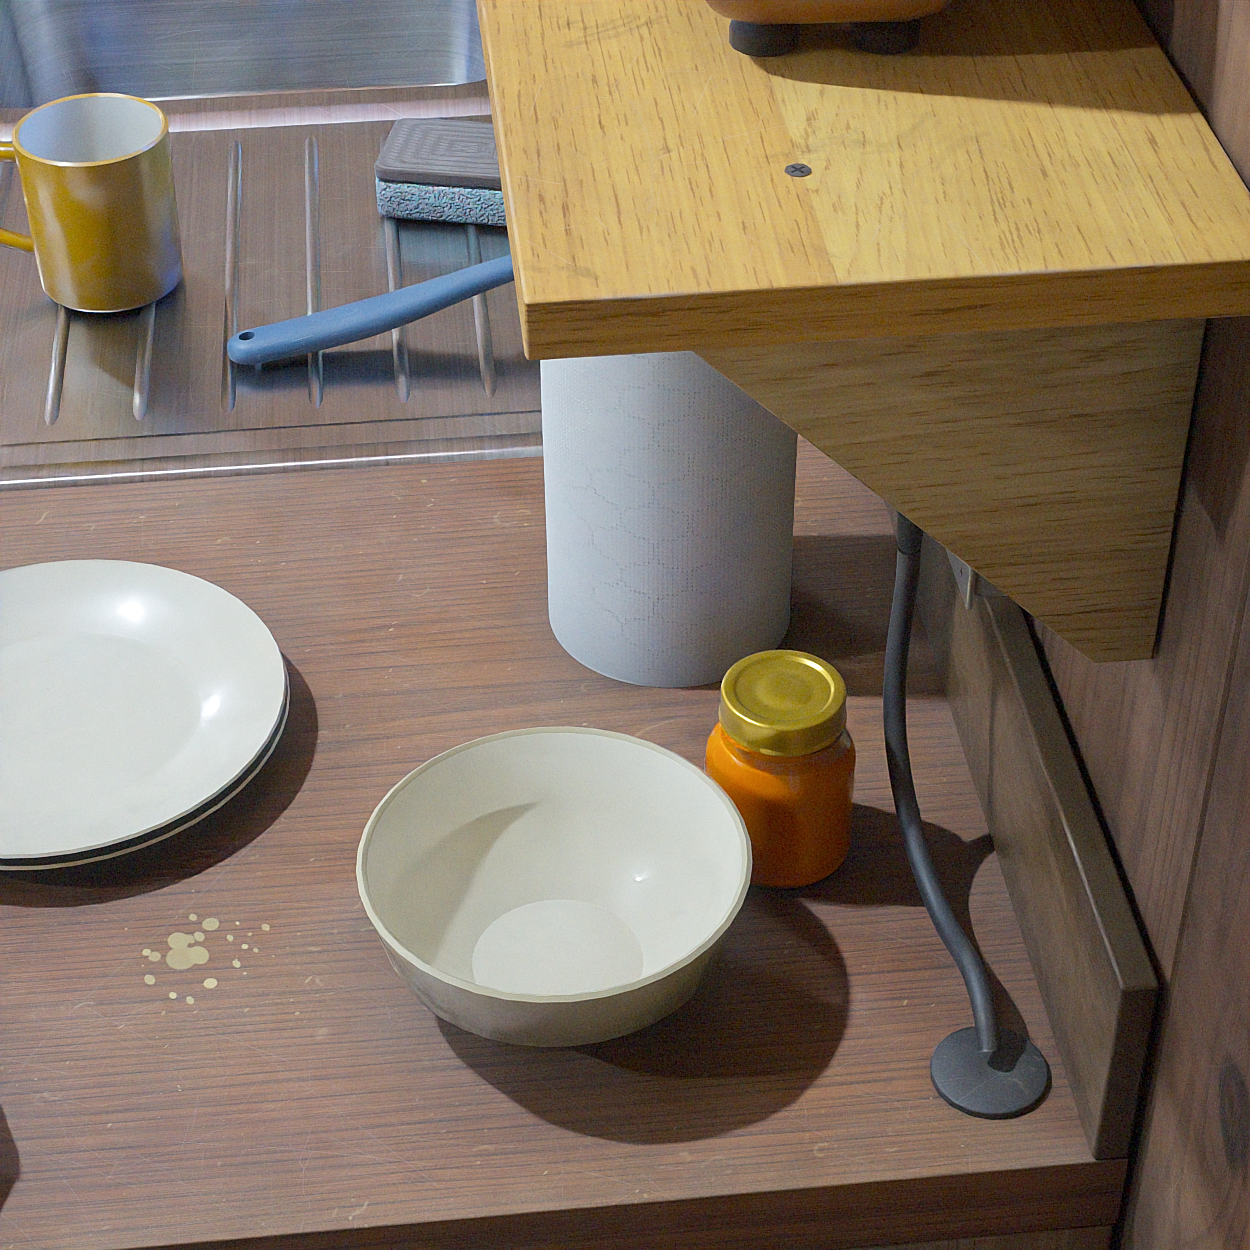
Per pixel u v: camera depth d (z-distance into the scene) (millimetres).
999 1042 935
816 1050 953
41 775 1058
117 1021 966
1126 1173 917
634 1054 952
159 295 1375
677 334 679
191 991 978
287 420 1292
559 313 671
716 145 735
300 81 1931
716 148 734
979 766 1052
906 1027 961
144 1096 937
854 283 676
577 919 999
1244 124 720
